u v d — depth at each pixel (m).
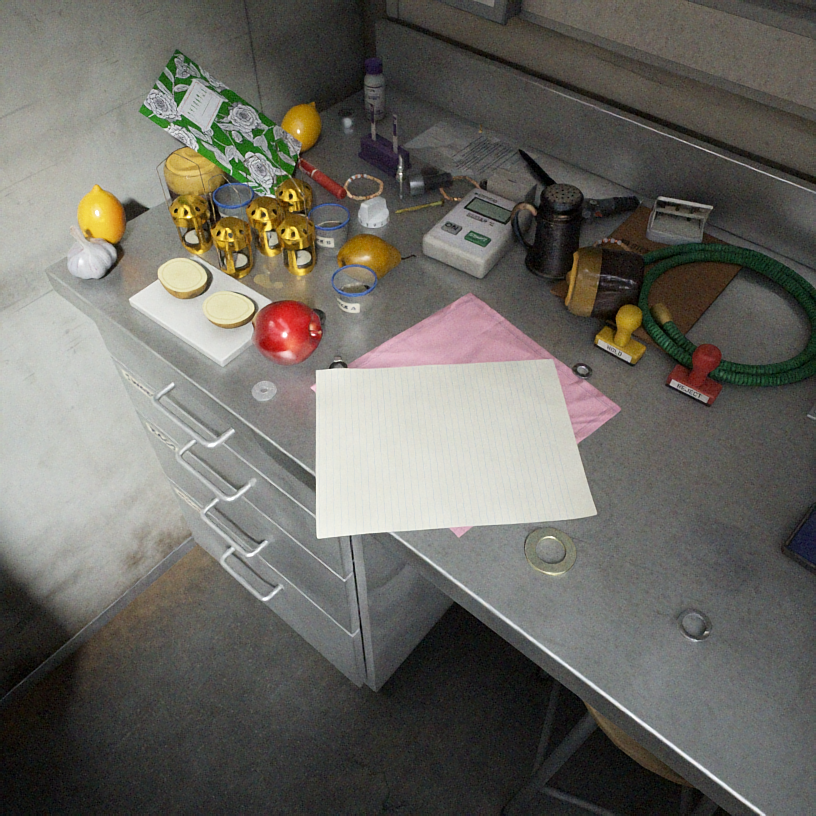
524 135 1.139
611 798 1.376
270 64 1.154
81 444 1.259
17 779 1.393
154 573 1.631
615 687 0.621
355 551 0.957
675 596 0.673
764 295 0.931
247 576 1.411
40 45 0.871
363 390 0.826
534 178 1.091
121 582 1.558
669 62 0.920
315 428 0.794
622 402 0.819
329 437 0.785
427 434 0.788
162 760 1.415
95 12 0.901
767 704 0.613
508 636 0.674
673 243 0.982
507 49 1.104
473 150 1.137
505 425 0.795
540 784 1.170
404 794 1.379
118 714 1.468
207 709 1.475
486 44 1.123
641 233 1.002
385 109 1.214
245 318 0.850
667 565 0.693
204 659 1.539
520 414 0.805
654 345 0.871
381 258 0.902
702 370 0.786
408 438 0.784
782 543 0.708
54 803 1.368
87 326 1.139
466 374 0.842
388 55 1.223
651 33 0.912
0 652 1.373
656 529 0.717
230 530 1.270
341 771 1.404
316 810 1.362
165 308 0.895
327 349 0.869
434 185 1.052
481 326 0.893
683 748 0.591
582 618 0.660
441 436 0.786
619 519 0.724
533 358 0.859
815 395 0.826
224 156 0.973
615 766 1.411
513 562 0.694
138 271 0.956
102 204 0.934
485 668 1.529
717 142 0.984
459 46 1.164
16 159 0.919
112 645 1.557
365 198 1.052
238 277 0.944
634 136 1.017
